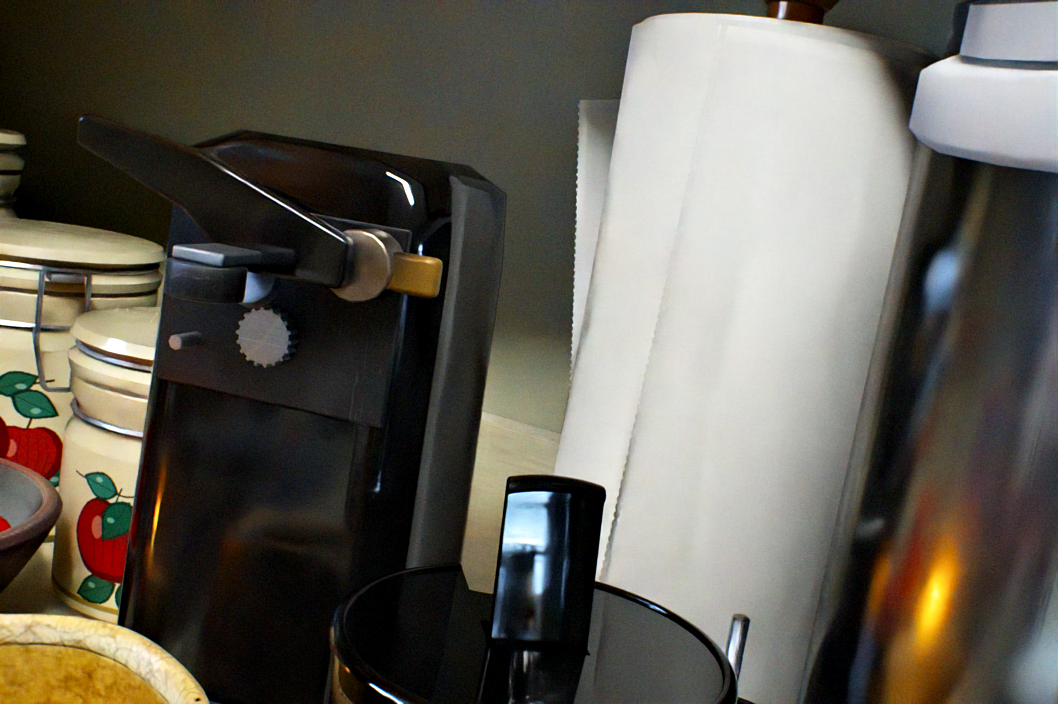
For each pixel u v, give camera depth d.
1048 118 0.152
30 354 0.559
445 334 0.353
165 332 0.357
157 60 0.727
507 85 0.599
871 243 0.386
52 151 0.784
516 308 0.606
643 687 0.254
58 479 0.580
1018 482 0.155
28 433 0.567
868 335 0.398
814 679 0.204
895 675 0.173
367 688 0.235
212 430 0.358
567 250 0.588
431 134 0.626
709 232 0.382
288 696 0.360
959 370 0.166
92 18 0.755
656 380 0.395
